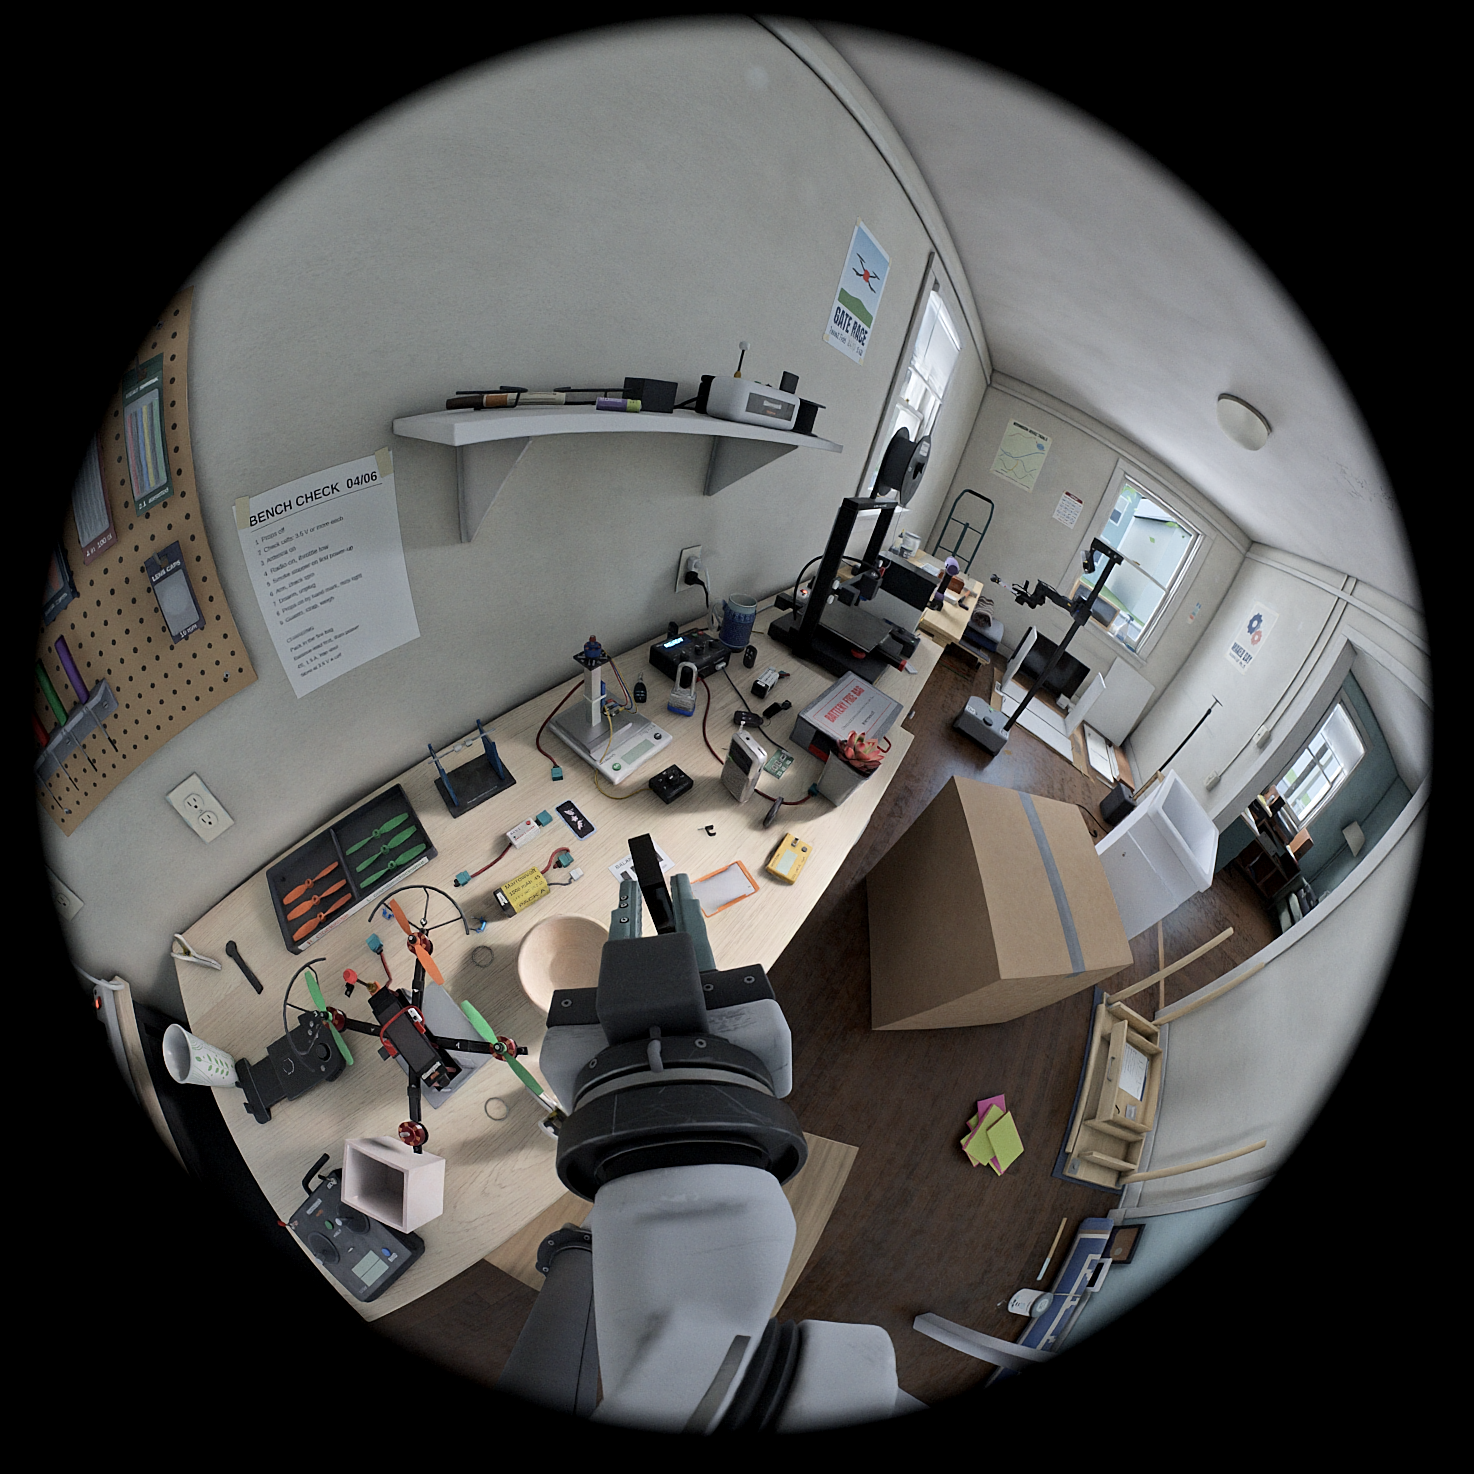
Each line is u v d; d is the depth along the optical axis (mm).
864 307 805
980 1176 670
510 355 365
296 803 414
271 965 280
